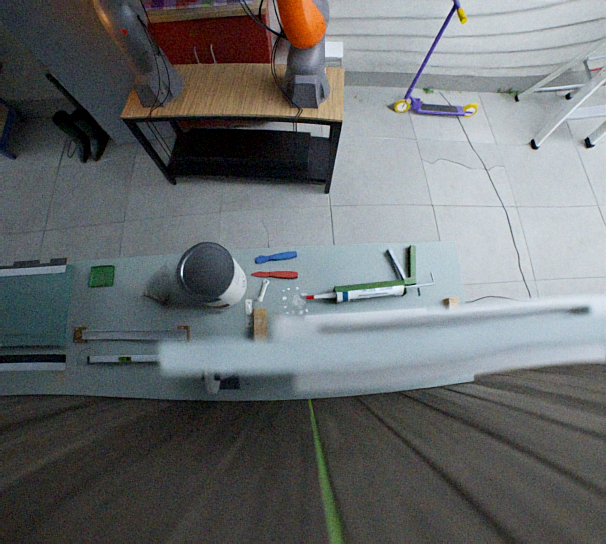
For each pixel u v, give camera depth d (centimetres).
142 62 106.2
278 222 187.3
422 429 49.0
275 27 165.4
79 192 197.1
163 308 94.8
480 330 26.4
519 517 22.8
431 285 95.3
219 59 144.3
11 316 89.8
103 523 24.4
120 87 149.3
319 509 26.3
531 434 39.3
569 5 162.2
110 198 194.8
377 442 45.2
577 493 26.0
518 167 197.0
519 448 35.7
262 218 188.1
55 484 31.6
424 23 163.8
